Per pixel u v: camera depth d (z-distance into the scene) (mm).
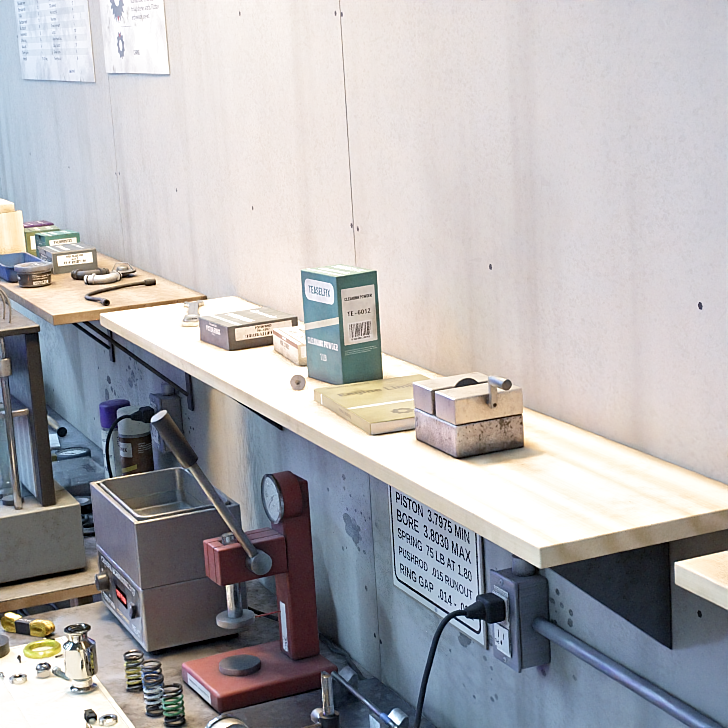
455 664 2165
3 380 2860
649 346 1630
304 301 2084
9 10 4092
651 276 1609
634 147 1605
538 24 1740
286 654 2424
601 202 1675
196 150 2870
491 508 1506
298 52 2372
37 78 3901
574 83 1690
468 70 1900
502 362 1923
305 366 2174
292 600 2385
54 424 4007
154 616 2515
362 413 1837
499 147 1857
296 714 2172
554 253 1777
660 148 1564
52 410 4247
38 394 2880
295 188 2458
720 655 1590
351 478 2413
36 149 4029
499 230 1885
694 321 1552
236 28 2597
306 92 2365
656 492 1524
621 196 1639
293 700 2218
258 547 2340
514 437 1700
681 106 1523
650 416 1646
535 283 1824
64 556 2933
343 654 2489
